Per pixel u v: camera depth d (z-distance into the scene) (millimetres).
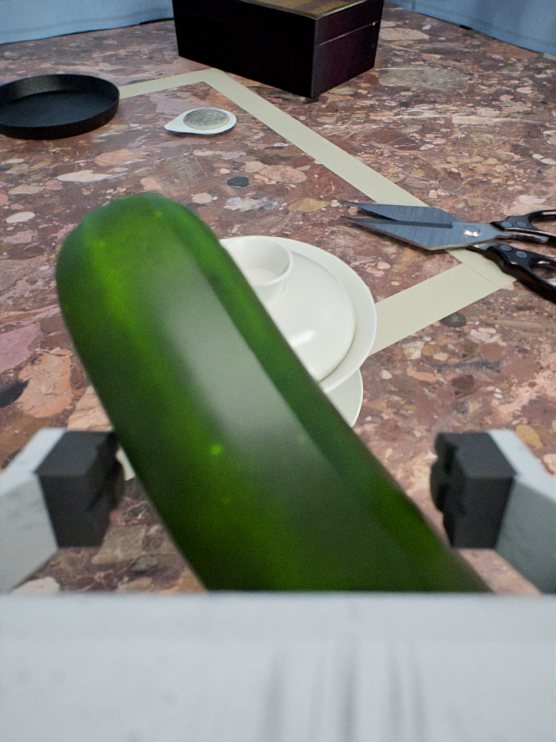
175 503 81
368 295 189
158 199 95
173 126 423
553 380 247
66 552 185
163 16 665
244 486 77
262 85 509
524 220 328
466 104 487
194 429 79
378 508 82
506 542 86
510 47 614
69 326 91
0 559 78
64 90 484
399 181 380
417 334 267
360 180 379
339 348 170
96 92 480
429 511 199
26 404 230
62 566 181
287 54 473
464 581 87
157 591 176
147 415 82
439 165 399
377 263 309
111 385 85
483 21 648
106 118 432
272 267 177
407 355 257
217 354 82
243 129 437
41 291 285
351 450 86
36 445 89
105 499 92
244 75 521
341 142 424
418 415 231
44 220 334
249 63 507
